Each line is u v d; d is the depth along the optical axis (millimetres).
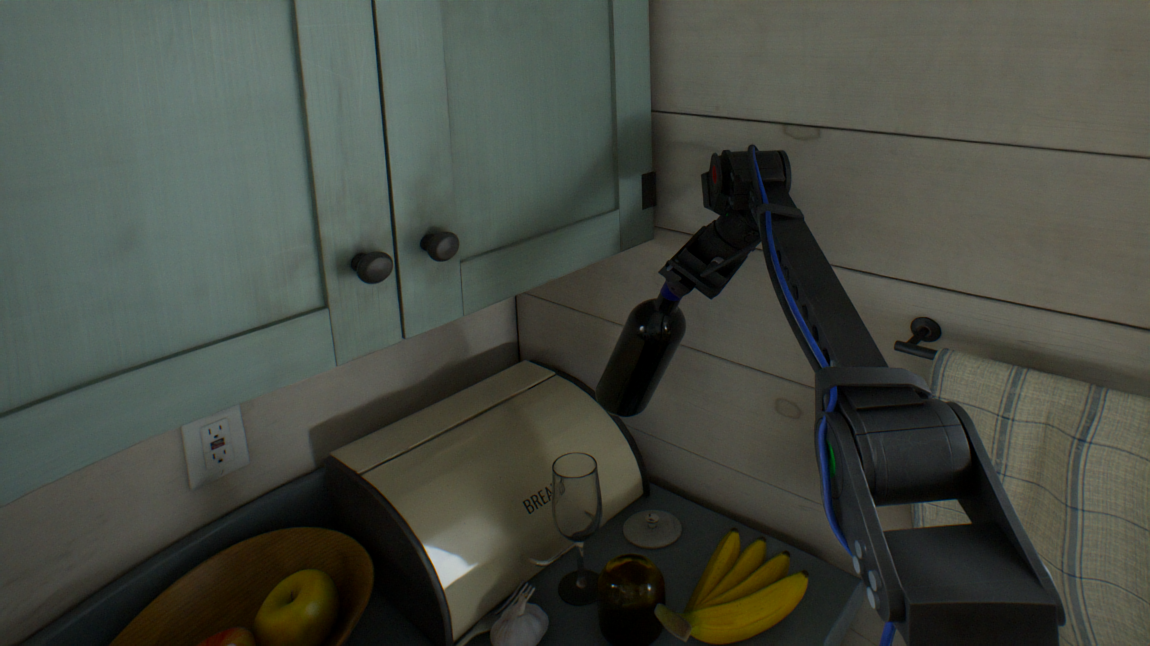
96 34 519
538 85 850
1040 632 360
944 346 827
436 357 1173
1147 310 694
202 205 587
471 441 992
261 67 613
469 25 769
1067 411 681
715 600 839
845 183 871
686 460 1102
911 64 803
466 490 918
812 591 896
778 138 917
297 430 1001
